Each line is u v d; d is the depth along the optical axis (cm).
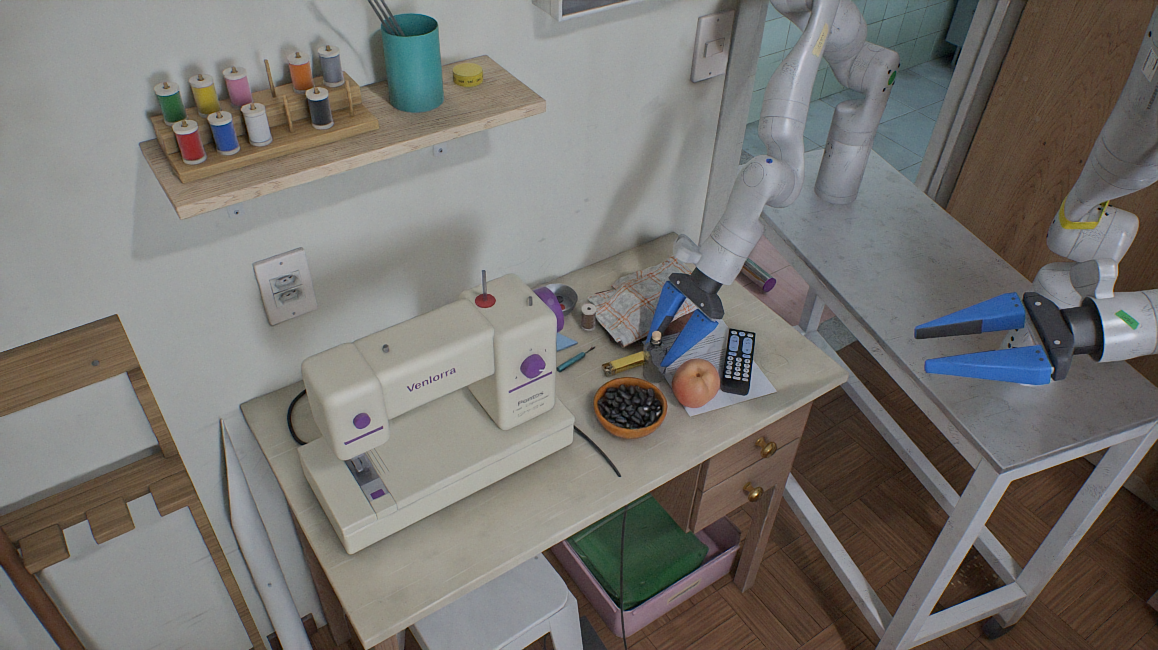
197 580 159.9
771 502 177.5
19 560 121.1
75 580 143.0
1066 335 92.0
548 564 153.5
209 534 148.4
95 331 116.7
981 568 209.0
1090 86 197.9
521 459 130.0
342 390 106.6
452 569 119.4
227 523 155.6
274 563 155.6
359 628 112.5
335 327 143.1
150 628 160.2
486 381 124.9
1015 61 210.6
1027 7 203.4
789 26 345.6
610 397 139.1
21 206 103.7
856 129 171.3
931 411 144.6
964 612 177.1
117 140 105.5
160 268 118.8
